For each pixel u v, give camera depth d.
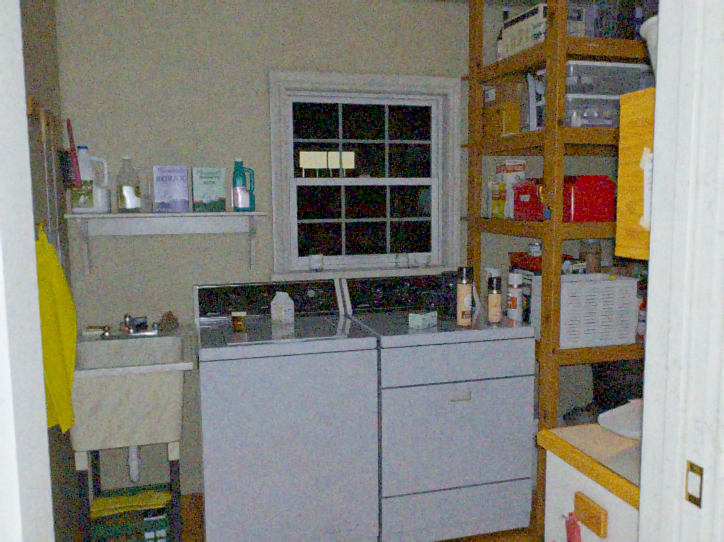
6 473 0.549
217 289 3.030
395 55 3.351
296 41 3.211
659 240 0.968
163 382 2.460
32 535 0.591
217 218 3.179
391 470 2.677
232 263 3.241
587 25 3.175
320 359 2.546
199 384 2.515
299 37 3.213
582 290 2.735
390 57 3.345
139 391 2.442
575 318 2.740
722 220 0.865
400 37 3.348
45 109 2.505
